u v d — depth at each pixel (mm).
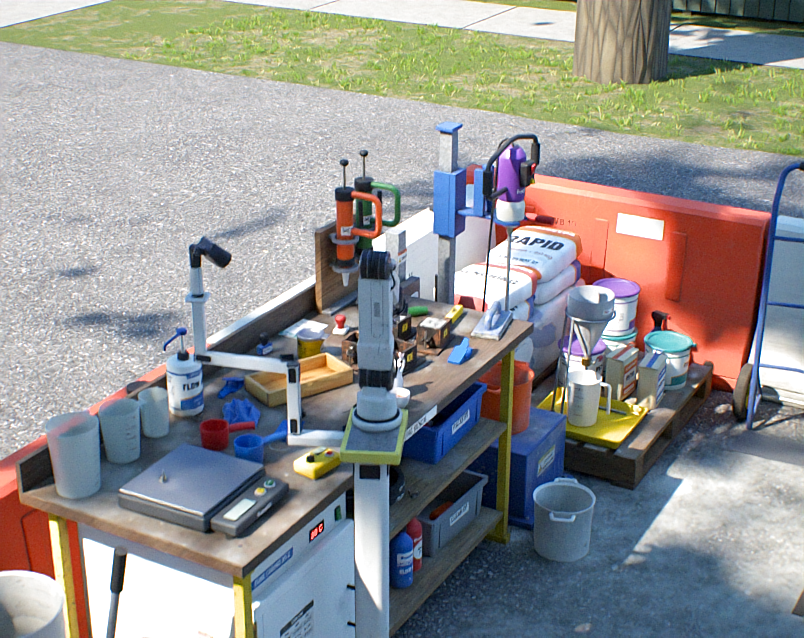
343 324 4724
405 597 4569
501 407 4910
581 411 5632
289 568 3818
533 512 5273
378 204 4673
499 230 6693
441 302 5264
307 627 3922
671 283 6330
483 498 5287
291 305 4776
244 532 3578
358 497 3703
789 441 5853
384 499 3705
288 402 3726
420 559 4704
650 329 6395
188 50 12555
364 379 3704
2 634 3664
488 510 5073
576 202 6455
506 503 5068
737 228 6113
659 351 5918
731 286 6201
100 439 4000
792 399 5940
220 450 3972
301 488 3783
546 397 5828
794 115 10657
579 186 6492
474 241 6362
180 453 3830
